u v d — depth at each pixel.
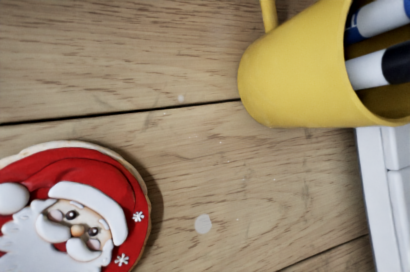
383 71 0.134
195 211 0.209
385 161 0.238
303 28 0.157
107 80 0.181
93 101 0.178
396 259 0.249
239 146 0.225
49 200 0.155
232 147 0.222
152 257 0.196
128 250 0.178
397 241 0.247
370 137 0.244
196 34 0.207
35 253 0.153
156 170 0.196
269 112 0.200
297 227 0.252
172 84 0.199
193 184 0.208
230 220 0.222
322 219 0.264
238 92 0.223
